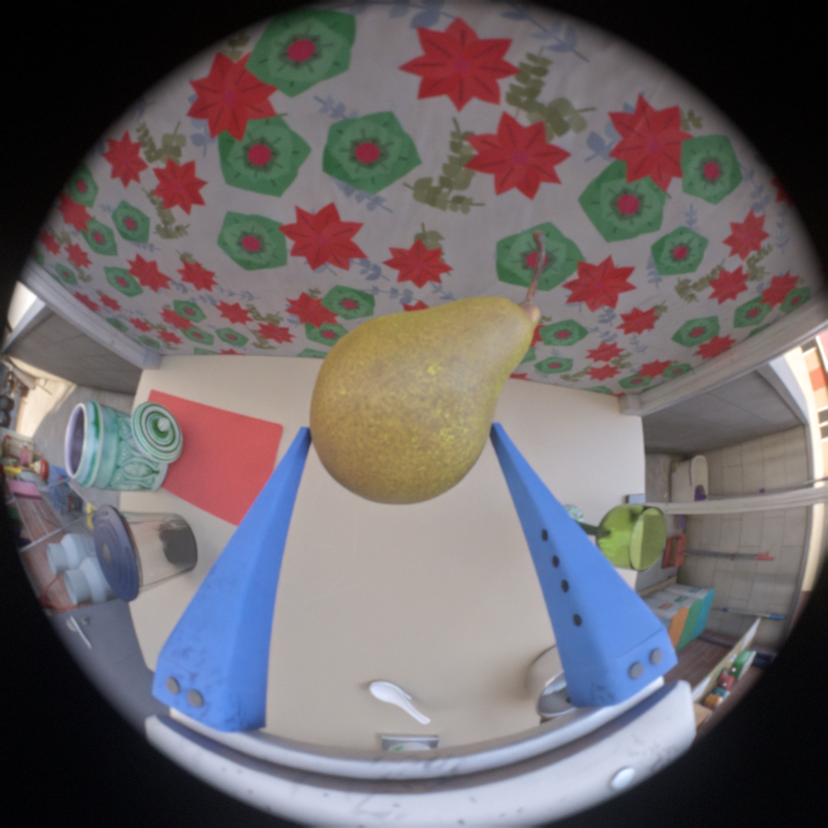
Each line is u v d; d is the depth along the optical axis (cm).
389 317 9.3
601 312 25.2
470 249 20.6
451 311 8.6
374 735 26.0
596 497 42.9
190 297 25.2
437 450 8.3
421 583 37.3
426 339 8.1
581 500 42.6
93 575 39.6
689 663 47.5
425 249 21.1
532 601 37.3
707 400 50.1
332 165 12.4
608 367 37.4
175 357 43.2
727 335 19.4
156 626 25.8
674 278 16.2
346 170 13.0
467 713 29.4
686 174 6.2
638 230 13.4
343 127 9.4
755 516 65.2
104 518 17.1
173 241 15.3
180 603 29.8
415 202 16.1
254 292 26.5
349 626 34.2
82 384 110.8
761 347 15.0
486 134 9.8
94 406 19.4
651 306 21.4
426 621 35.5
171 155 6.4
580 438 45.6
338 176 13.4
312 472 40.5
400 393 7.7
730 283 12.3
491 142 10.3
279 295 27.6
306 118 8.2
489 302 8.7
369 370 7.8
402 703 28.2
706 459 123.2
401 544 38.8
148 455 28.0
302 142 10.0
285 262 22.2
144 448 27.4
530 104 6.9
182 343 38.0
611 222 13.9
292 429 41.9
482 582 38.0
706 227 9.1
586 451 45.1
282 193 14.1
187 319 30.3
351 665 31.8
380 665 32.3
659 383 38.8
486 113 8.2
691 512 26.8
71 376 84.8
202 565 33.4
